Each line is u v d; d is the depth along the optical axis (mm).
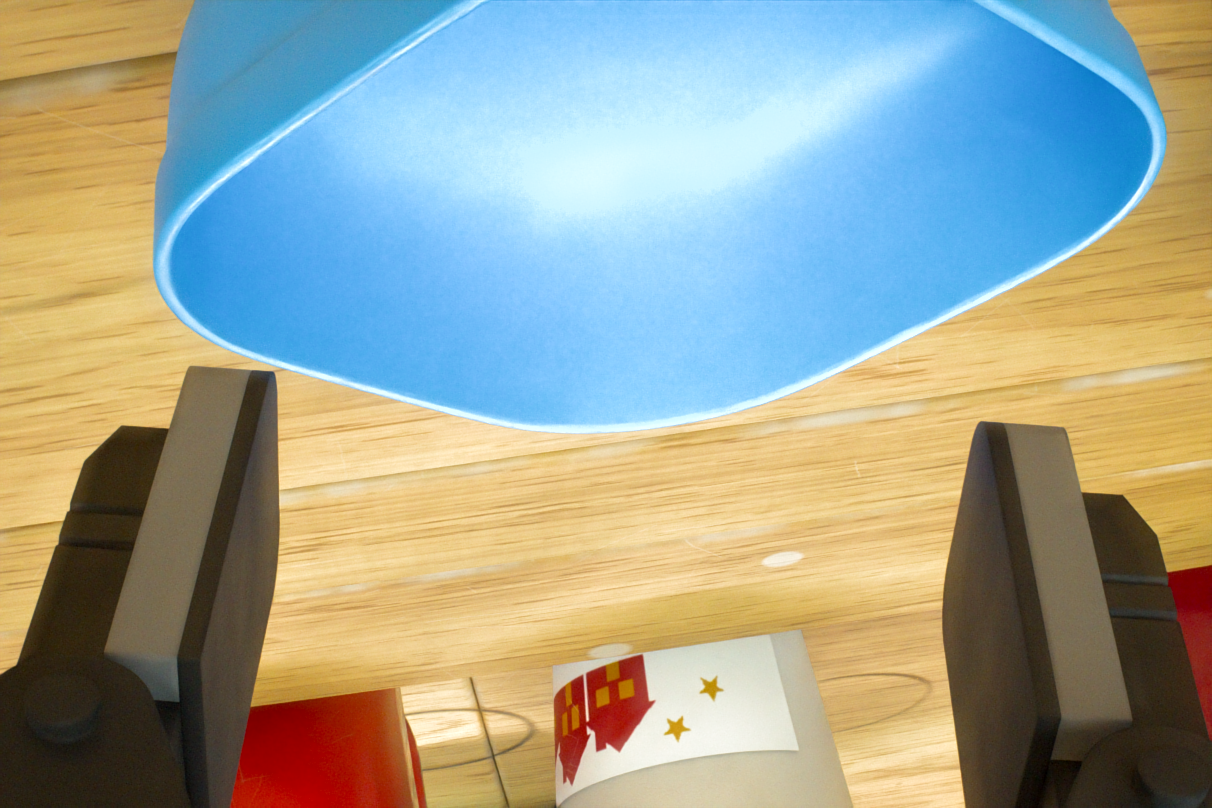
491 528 457
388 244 288
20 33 277
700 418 303
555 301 305
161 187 240
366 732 567
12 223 320
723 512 468
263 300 269
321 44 220
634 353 305
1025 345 412
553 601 504
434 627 509
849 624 721
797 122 299
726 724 547
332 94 217
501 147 300
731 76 298
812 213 299
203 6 243
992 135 282
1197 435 468
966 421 442
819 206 299
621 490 449
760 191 304
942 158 287
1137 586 171
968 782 176
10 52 281
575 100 300
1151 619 169
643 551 483
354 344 279
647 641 540
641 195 309
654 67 297
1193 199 367
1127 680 162
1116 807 144
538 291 304
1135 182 260
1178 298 402
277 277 272
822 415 433
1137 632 167
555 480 439
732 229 306
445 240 296
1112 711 153
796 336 299
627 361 305
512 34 285
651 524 468
